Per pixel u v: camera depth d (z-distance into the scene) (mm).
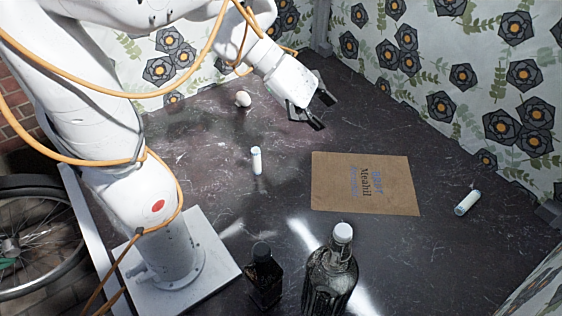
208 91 1125
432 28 893
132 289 691
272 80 737
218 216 823
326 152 958
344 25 1154
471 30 811
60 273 1595
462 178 907
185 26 950
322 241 785
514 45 747
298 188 879
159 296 683
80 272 1643
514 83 783
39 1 321
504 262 756
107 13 291
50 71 327
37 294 1572
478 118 897
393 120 1048
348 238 462
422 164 936
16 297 1510
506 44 760
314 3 1168
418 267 747
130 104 433
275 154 952
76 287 1596
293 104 758
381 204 850
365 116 1058
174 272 667
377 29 1045
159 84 1016
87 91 350
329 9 1175
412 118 1055
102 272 733
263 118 1045
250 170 915
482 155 935
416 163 938
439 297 706
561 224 802
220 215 825
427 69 961
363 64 1161
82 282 1612
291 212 833
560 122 738
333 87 1147
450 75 910
